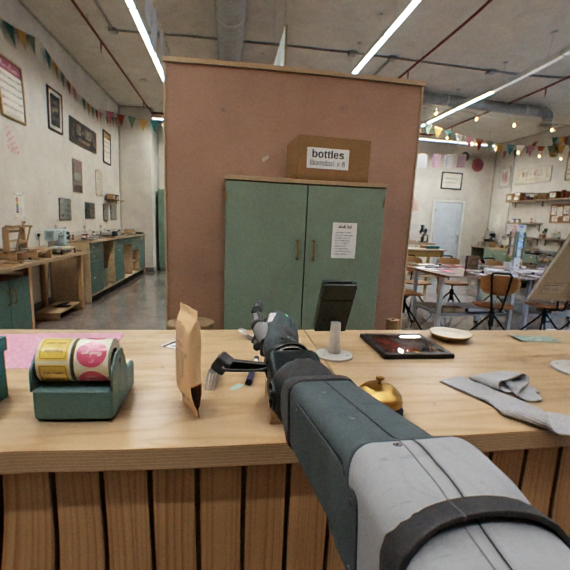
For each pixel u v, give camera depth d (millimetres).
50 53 5150
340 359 899
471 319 5510
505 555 135
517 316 5836
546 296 899
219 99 2349
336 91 2436
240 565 621
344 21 4568
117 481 549
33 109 4726
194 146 2377
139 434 563
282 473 584
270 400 412
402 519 147
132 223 8888
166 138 2347
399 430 229
